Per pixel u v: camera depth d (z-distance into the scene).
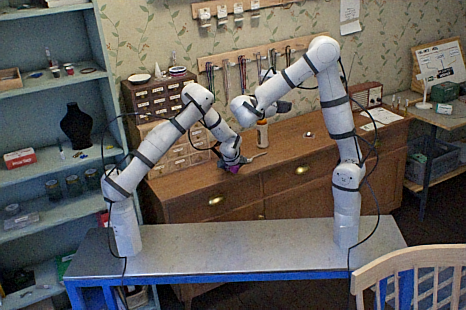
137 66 2.141
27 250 2.202
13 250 2.168
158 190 2.056
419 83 3.004
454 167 3.118
